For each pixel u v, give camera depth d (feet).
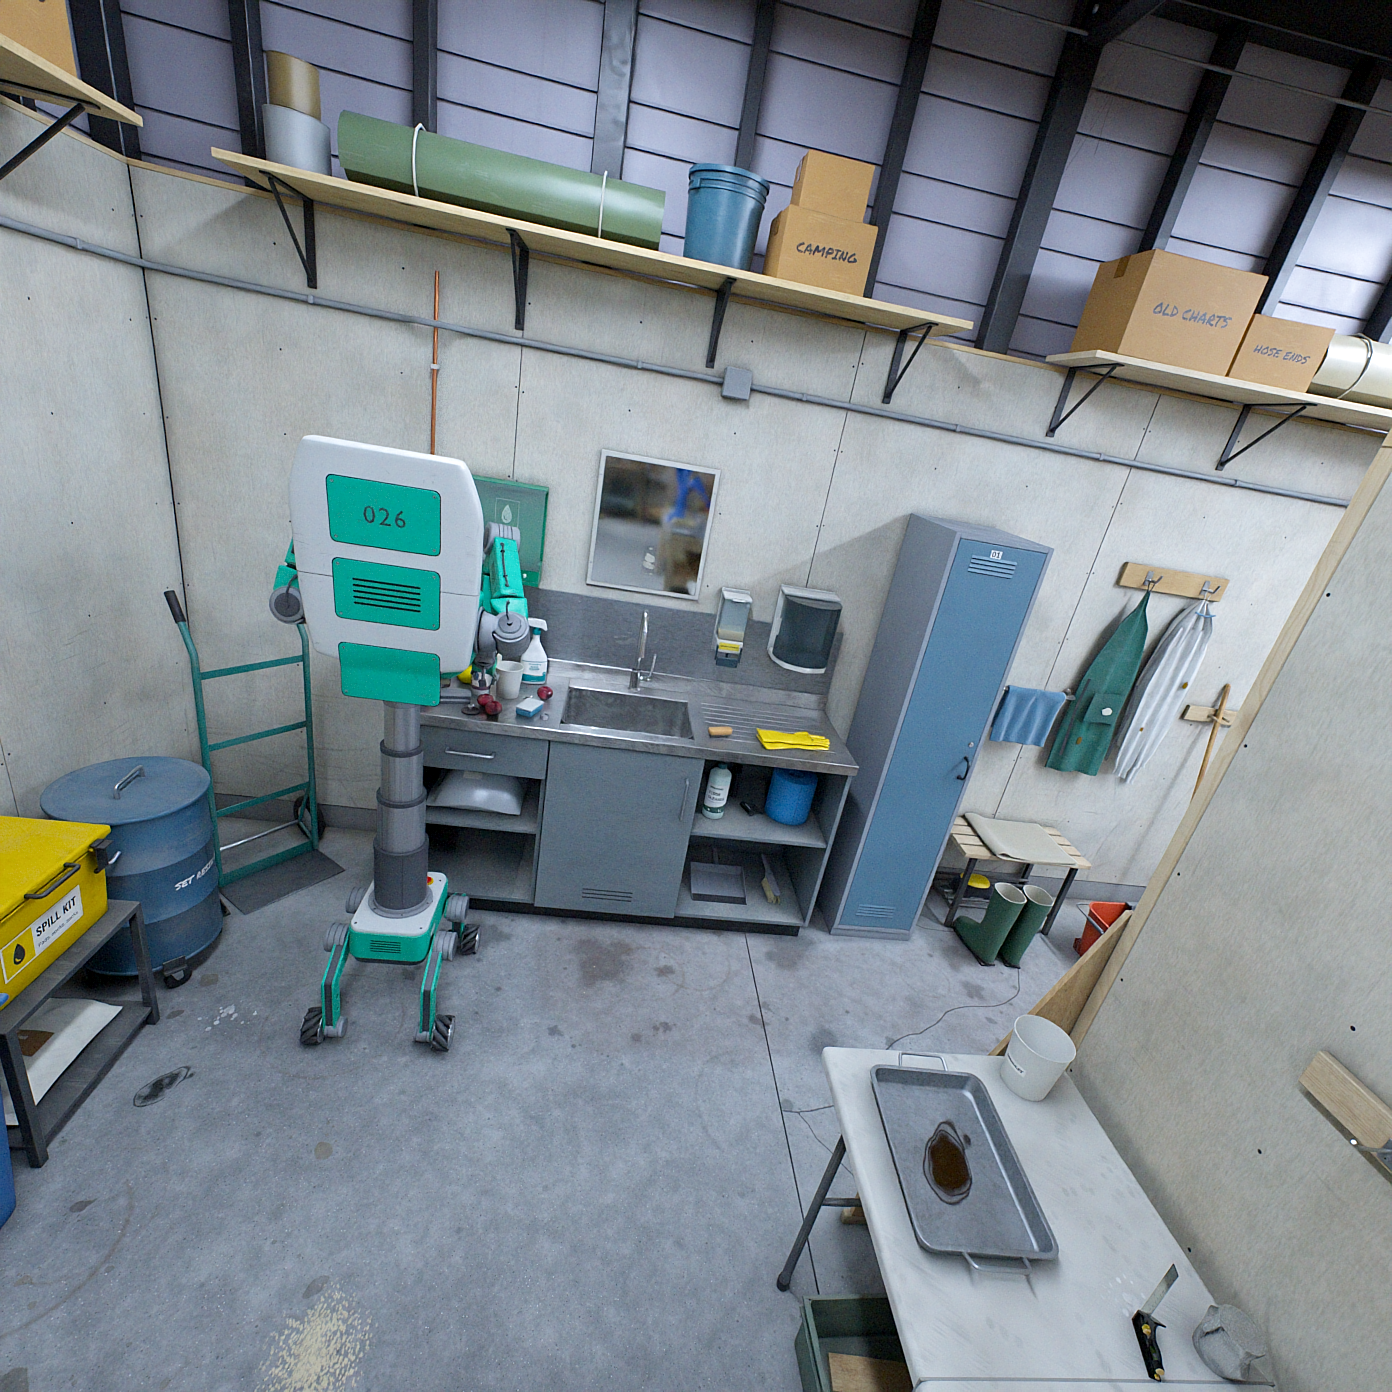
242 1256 5.519
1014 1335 3.759
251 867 9.291
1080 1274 4.107
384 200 6.794
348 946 7.293
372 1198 6.034
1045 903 10.106
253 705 9.696
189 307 7.794
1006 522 9.511
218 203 7.450
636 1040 8.010
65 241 6.532
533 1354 5.263
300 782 10.224
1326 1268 3.713
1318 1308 3.731
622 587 9.400
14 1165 5.850
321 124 6.790
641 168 7.871
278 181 6.828
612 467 8.771
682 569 9.361
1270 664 4.396
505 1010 8.074
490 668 7.612
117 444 7.540
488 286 7.931
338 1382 4.957
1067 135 7.838
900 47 7.637
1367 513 3.966
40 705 6.950
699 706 9.687
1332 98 7.796
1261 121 8.194
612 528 9.072
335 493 5.365
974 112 7.918
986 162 8.114
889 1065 5.078
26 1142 5.730
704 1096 7.496
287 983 7.887
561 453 8.707
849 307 7.646
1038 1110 5.108
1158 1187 4.725
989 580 8.268
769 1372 5.411
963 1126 4.863
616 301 8.091
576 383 8.404
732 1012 8.640
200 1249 5.519
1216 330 7.810
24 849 5.798
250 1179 6.015
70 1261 5.339
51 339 6.582
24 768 6.860
